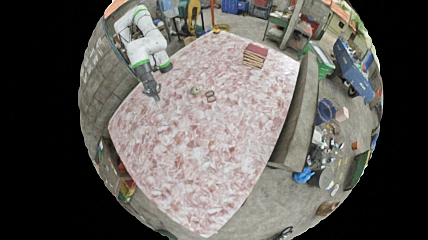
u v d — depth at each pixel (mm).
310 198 892
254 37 2971
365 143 1147
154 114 663
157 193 390
